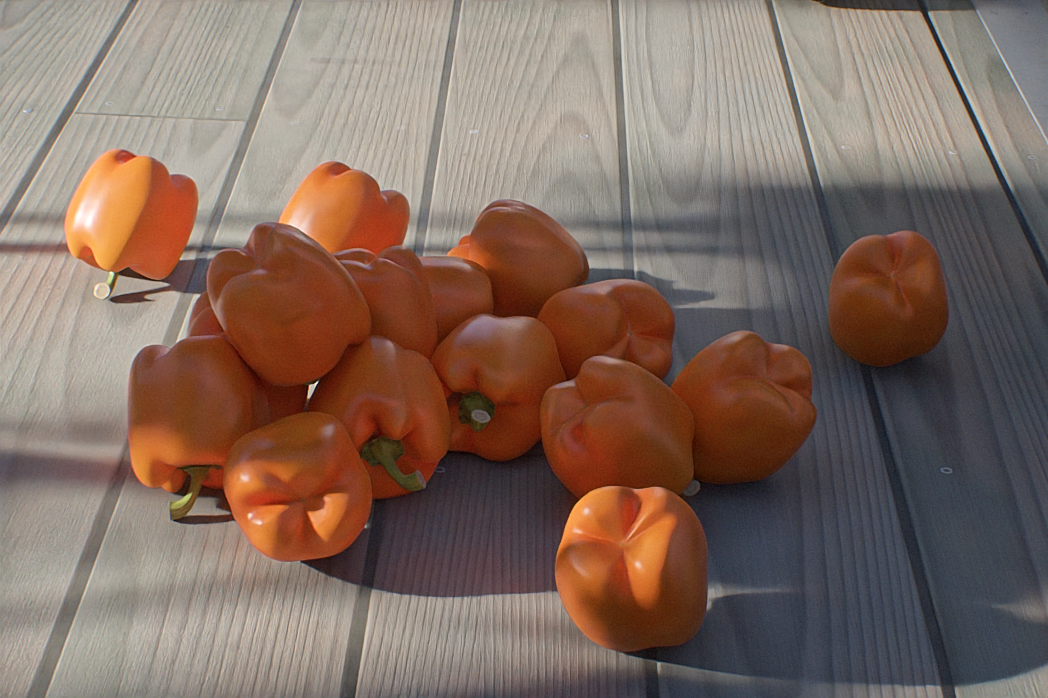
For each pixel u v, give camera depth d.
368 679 1.128
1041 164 1.828
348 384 1.256
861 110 1.927
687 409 1.275
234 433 1.242
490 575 1.222
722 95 1.946
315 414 1.214
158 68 1.946
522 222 1.447
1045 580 1.242
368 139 1.813
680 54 2.042
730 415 1.266
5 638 1.146
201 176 1.725
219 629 1.162
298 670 1.132
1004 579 1.241
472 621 1.180
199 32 2.040
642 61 2.019
